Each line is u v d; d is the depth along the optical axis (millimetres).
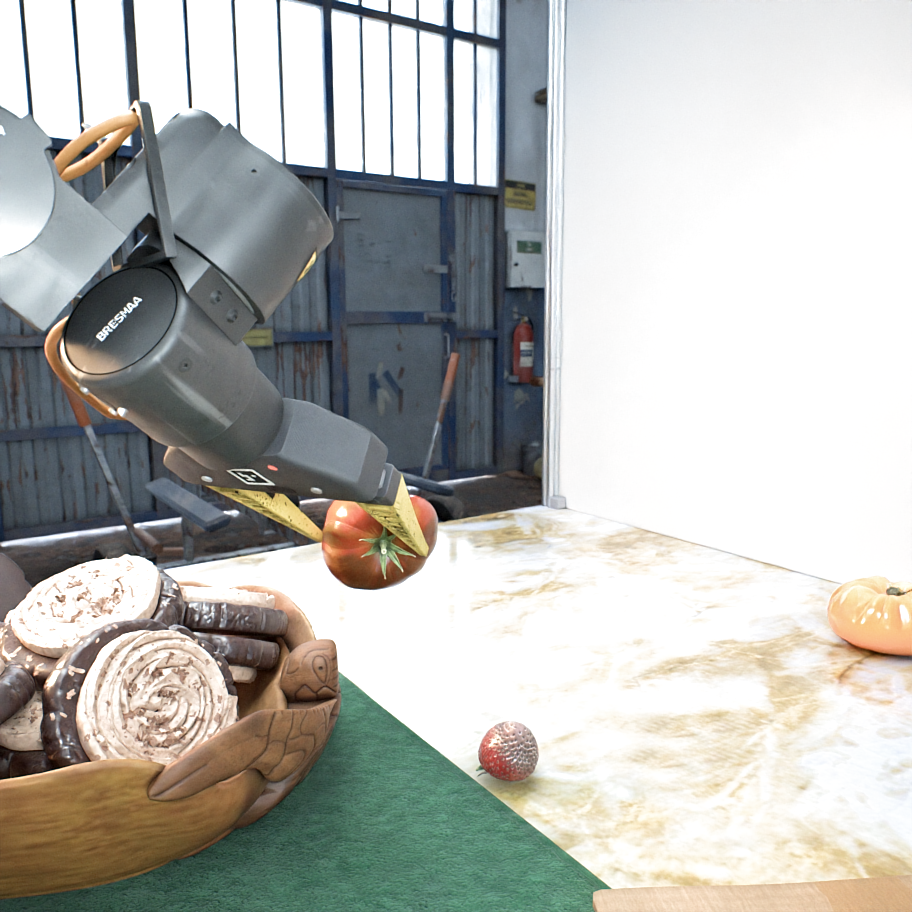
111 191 282
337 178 5019
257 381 343
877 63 833
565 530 1169
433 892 421
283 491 396
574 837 472
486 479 6002
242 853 453
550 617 825
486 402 5972
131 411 304
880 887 423
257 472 377
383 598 884
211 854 452
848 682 673
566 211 1239
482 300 5832
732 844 465
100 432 4437
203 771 400
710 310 1037
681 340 1080
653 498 1150
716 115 1000
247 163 299
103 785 383
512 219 5954
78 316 304
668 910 402
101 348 293
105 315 300
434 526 513
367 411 5399
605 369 1203
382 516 434
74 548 4202
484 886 426
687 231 1054
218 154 297
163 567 2893
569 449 1288
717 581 936
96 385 288
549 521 1222
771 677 683
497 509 5038
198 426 319
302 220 308
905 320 835
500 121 5650
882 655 727
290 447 357
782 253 944
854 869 443
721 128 996
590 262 1207
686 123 1038
